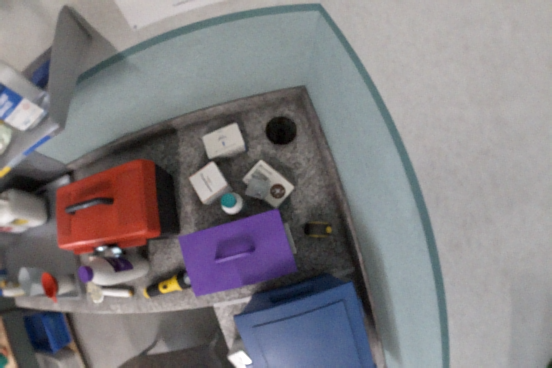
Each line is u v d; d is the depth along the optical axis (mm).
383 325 446
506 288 118
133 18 247
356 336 357
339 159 536
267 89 614
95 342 1118
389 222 357
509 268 117
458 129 165
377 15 213
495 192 134
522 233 104
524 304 92
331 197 614
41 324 925
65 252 520
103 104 411
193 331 1255
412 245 293
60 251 518
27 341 650
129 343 1169
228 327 514
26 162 400
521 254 104
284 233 480
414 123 232
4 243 404
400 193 304
